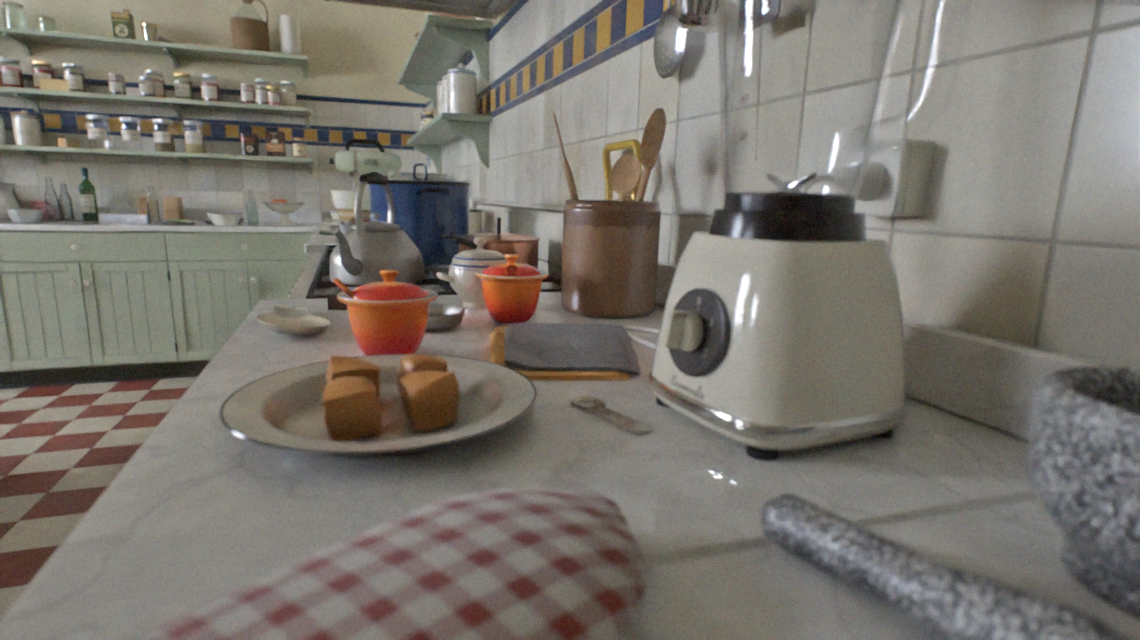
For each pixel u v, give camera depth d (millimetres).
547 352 673
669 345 452
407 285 658
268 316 791
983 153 526
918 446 460
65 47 3474
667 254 1054
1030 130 490
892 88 610
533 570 254
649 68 1090
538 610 234
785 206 435
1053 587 295
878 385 443
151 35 3453
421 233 1474
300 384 523
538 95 1728
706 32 836
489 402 519
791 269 414
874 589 268
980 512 364
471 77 2264
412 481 385
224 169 3822
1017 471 422
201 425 468
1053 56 473
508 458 421
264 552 307
